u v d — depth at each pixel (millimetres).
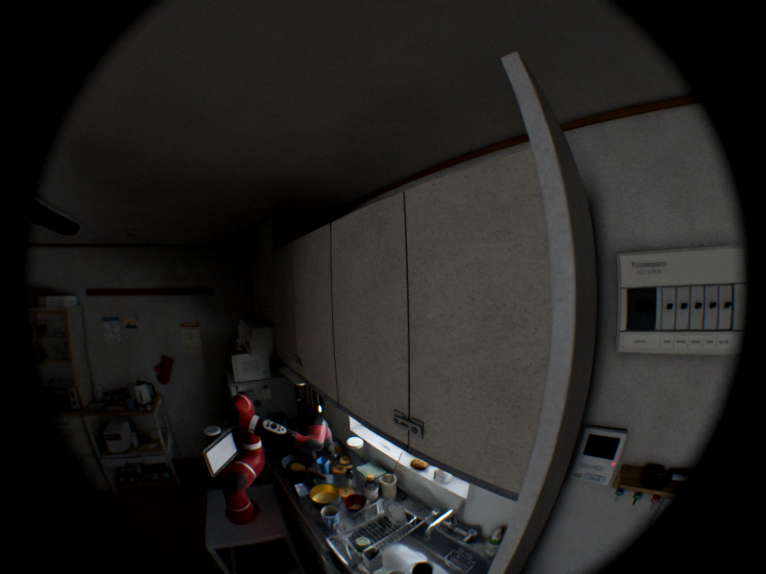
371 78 421
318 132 626
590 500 372
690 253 252
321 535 664
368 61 368
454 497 759
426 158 820
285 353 1168
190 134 486
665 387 302
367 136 671
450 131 636
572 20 188
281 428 900
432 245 467
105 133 320
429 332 472
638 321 352
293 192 1085
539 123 142
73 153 309
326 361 807
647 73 213
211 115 441
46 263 885
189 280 1977
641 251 379
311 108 510
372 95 482
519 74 145
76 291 1125
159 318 1739
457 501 744
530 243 321
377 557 520
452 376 426
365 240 629
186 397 1822
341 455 1339
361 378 648
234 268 2305
